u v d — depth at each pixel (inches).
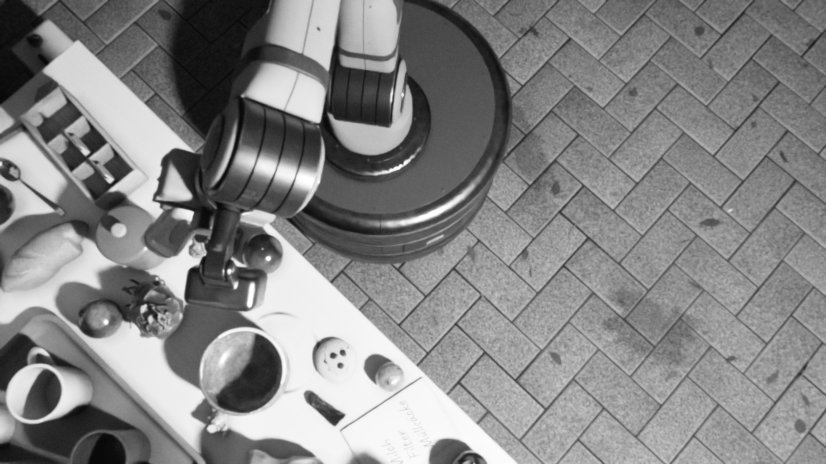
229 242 22.90
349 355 39.38
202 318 40.27
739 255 72.39
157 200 24.71
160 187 23.89
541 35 77.95
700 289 71.42
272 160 19.89
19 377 35.80
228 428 38.52
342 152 53.79
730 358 69.79
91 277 40.72
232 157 19.53
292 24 20.90
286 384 37.83
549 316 70.57
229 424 38.92
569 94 76.25
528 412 68.36
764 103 76.45
